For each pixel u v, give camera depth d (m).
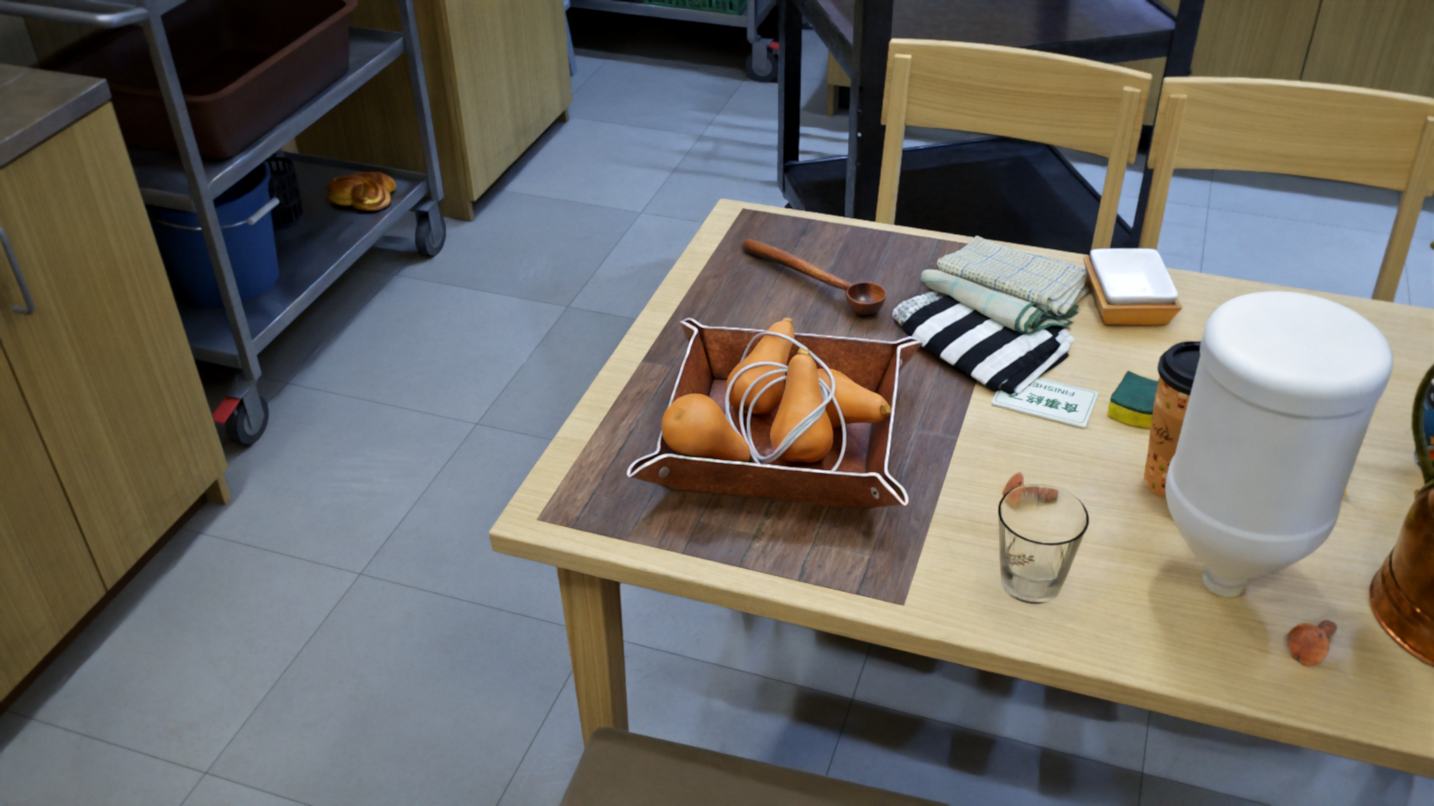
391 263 3.191
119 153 2.056
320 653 2.220
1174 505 1.233
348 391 2.791
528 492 1.441
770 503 1.419
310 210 3.055
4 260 1.885
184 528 2.467
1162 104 2.064
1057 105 2.153
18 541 2.012
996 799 1.972
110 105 2.019
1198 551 1.242
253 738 2.084
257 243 2.705
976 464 1.465
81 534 2.146
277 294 2.778
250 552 2.414
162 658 2.217
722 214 1.907
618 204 3.397
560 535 1.387
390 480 2.564
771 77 3.945
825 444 1.427
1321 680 1.218
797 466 1.460
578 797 1.465
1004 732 2.068
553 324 2.975
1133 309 1.639
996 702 2.115
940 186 3.042
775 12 4.365
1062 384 1.569
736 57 4.108
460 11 3.058
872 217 2.605
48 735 2.095
